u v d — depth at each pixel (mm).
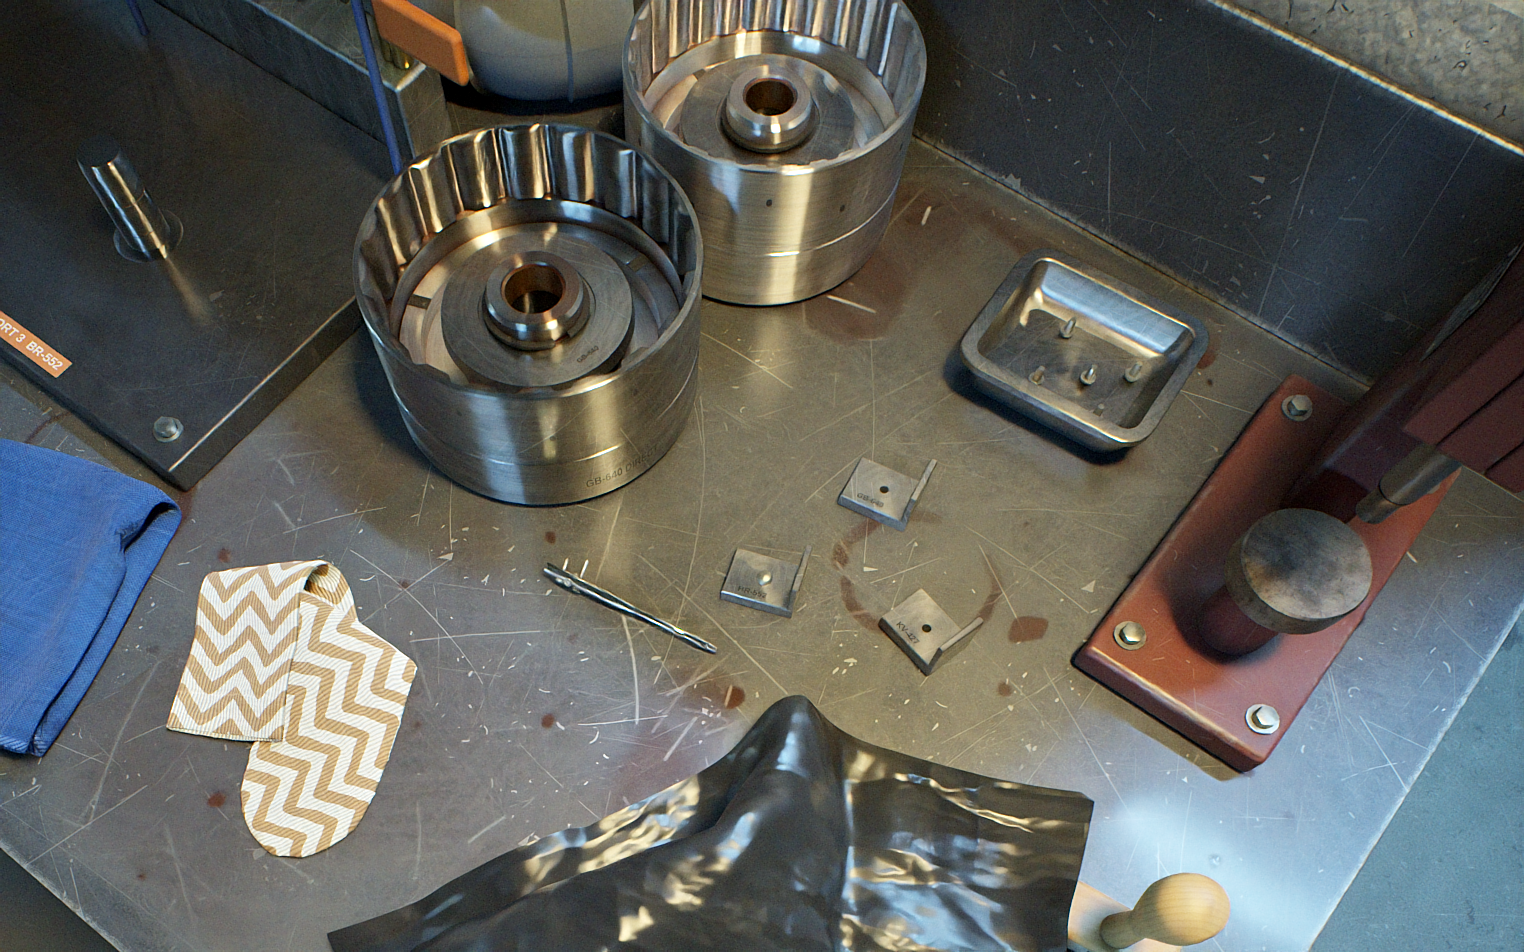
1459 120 335
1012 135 436
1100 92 399
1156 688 373
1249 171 388
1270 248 406
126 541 400
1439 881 1272
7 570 404
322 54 426
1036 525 410
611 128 470
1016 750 384
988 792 375
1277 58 353
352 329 437
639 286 416
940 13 414
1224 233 413
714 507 414
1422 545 405
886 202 418
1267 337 434
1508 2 310
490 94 471
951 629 390
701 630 399
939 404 427
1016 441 421
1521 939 1250
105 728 391
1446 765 1313
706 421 426
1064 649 395
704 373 432
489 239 418
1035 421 424
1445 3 319
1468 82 331
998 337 428
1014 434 422
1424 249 372
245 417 419
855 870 368
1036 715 387
